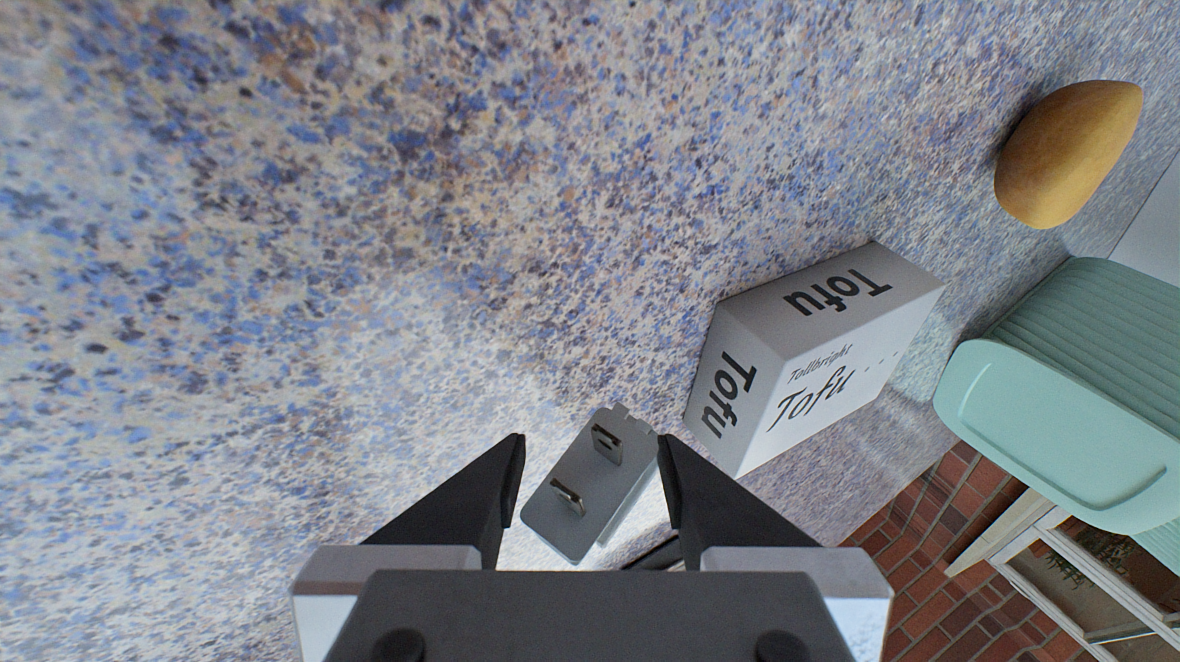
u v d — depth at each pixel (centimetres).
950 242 38.5
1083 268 57.5
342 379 17.6
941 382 62.2
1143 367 51.0
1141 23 33.4
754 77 19.2
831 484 65.0
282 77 11.9
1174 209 60.9
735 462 29.5
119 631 19.0
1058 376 48.3
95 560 16.8
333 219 14.3
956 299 47.2
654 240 21.6
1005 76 28.5
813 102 21.7
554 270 19.7
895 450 73.3
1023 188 30.9
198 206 12.5
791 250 27.6
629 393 27.6
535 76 14.9
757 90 19.6
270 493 18.9
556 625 7.0
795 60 19.8
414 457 21.8
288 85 12.0
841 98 22.4
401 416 20.0
